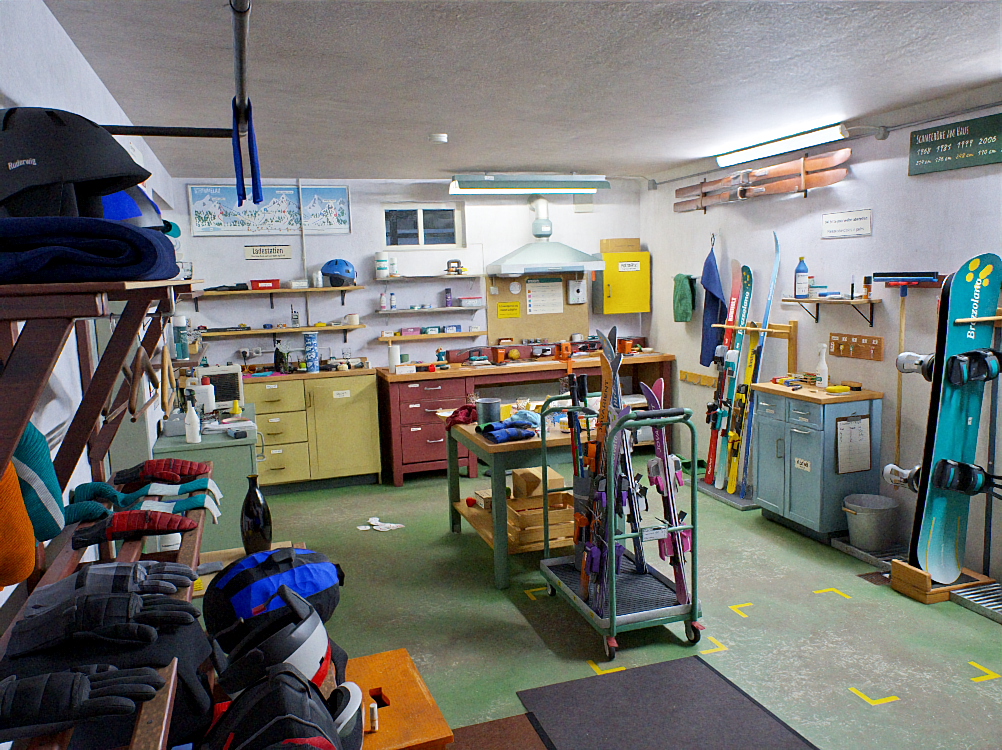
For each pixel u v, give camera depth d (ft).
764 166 17.245
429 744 6.431
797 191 15.942
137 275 2.761
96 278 2.722
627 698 9.651
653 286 22.268
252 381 18.466
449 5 7.296
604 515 10.683
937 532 12.266
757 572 13.428
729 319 18.444
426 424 19.613
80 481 6.755
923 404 13.677
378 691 7.278
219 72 9.412
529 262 20.498
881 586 12.731
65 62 7.656
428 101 11.313
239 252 19.496
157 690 3.413
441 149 15.758
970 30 8.891
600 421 11.191
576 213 22.101
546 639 11.257
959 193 12.717
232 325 19.653
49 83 6.887
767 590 12.690
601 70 9.892
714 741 8.751
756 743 8.698
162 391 5.667
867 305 14.710
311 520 17.104
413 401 19.390
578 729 9.045
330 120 12.471
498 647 11.069
